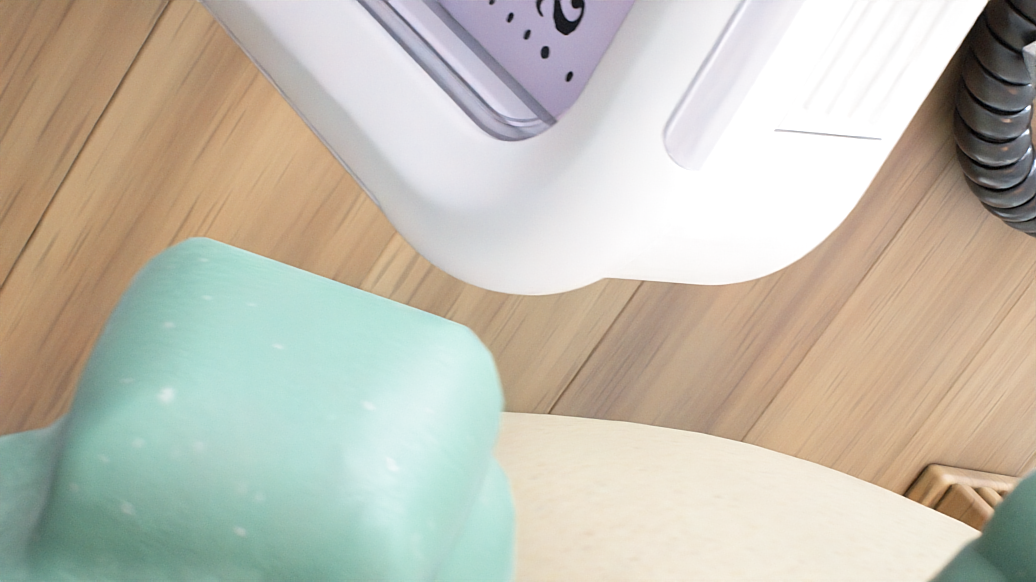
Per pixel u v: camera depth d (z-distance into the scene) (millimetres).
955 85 339
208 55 243
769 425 374
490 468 82
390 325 78
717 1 156
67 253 250
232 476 72
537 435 279
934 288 378
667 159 160
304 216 270
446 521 76
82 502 73
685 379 348
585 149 163
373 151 180
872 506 260
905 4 168
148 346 75
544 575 239
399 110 180
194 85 244
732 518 248
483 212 170
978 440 430
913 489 423
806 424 382
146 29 235
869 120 175
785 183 174
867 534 249
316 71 186
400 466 74
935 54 175
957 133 338
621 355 332
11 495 79
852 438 396
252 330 76
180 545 73
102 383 75
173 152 249
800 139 171
